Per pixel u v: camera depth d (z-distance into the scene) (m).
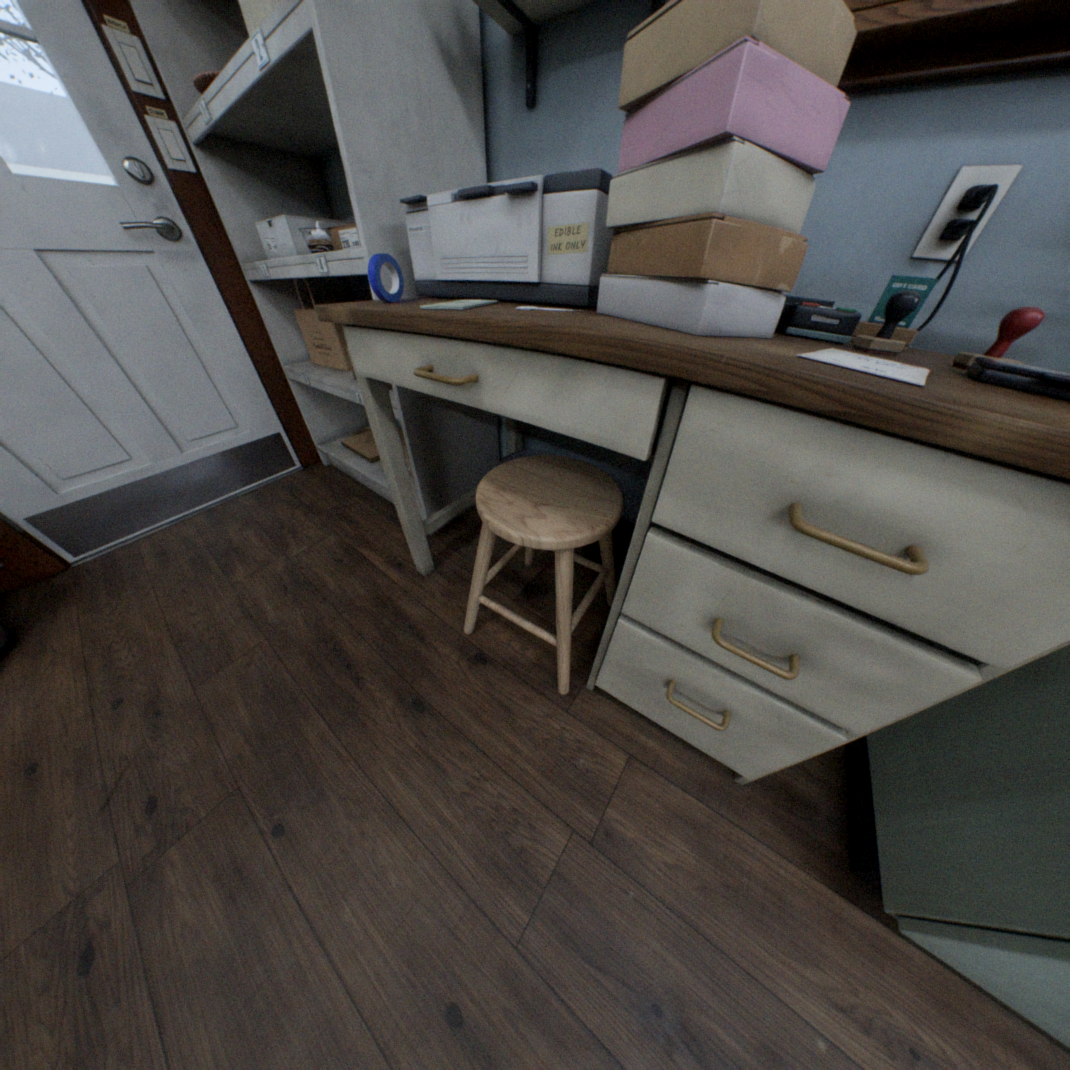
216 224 0.918
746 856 0.505
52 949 0.371
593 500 0.600
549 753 0.635
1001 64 0.316
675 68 0.224
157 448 1.026
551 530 0.527
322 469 1.490
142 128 0.734
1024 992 0.282
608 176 0.380
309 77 0.577
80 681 0.660
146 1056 0.319
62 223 0.697
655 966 0.407
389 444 0.709
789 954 0.413
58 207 0.683
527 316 0.352
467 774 0.597
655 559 0.396
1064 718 0.307
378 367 0.525
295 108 0.688
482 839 0.518
